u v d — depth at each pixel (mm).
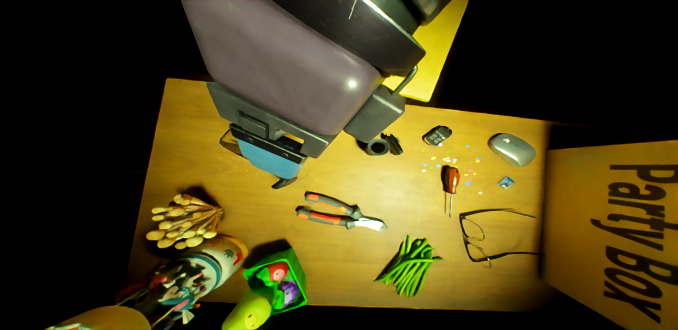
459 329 1150
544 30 946
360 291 282
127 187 470
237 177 274
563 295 307
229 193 273
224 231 270
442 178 298
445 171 299
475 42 997
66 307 837
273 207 277
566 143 317
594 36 967
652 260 198
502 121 309
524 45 987
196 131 272
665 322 187
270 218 276
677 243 185
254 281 228
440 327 1152
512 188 306
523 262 303
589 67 1123
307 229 279
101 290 960
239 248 261
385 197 290
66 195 367
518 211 306
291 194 279
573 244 265
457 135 302
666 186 195
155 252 262
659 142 202
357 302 281
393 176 292
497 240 301
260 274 221
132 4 653
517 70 1268
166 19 733
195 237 204
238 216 273
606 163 241
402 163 294
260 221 275
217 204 271
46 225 348
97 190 413
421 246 276
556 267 283
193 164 270
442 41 352
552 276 286
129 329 131
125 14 690
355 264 283
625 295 214
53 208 353
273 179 278
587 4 908
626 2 929
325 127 51
